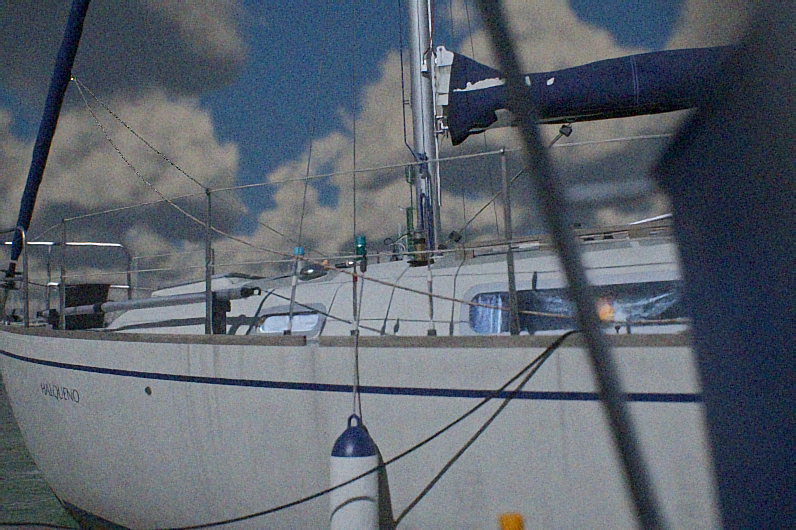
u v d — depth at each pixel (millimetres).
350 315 2384
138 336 2455
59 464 3216
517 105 562
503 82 572
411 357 1841
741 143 339
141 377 2431
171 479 2431
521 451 1701
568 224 541
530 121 557
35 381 3147
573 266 534
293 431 2033
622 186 540
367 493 1766
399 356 1857
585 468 1636
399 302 2336
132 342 2472
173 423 2341
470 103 3120
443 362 1798
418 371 1828
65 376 2846
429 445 1811
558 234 541
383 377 1875
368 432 1899
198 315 2810
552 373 1674
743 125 332
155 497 2563
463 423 1766
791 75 56
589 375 1639
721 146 374
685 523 1557
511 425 1712
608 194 539
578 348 1655
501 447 1723
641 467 505
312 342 2160
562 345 1673
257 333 2528
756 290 345
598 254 2248
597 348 522
